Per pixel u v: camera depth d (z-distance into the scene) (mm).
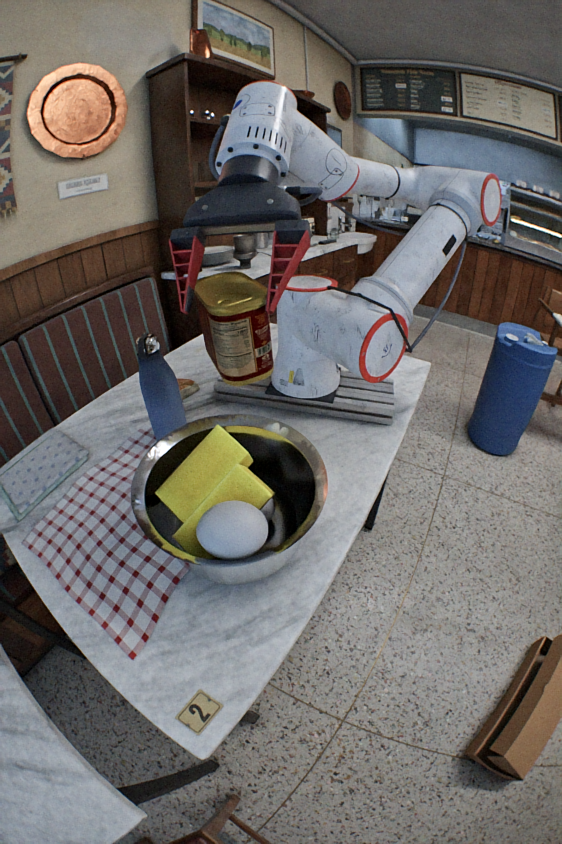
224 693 280
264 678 296
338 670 839
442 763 499
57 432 649
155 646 322
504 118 1583
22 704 213
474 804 316
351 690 777
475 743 504
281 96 260
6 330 807
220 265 1358
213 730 241
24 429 932
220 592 388
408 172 538
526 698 516
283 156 267
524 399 1313
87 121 736
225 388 712
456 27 847
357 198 2953
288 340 609
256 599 380
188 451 469
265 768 572
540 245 2065
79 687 727
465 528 1233
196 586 394
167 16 630
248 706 271
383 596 1043
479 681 708
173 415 579
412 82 1818
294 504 478
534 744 373
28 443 954
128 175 1015
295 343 604
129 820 121
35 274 876
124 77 731
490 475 1457
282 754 612
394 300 464
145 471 398
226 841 330
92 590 375
